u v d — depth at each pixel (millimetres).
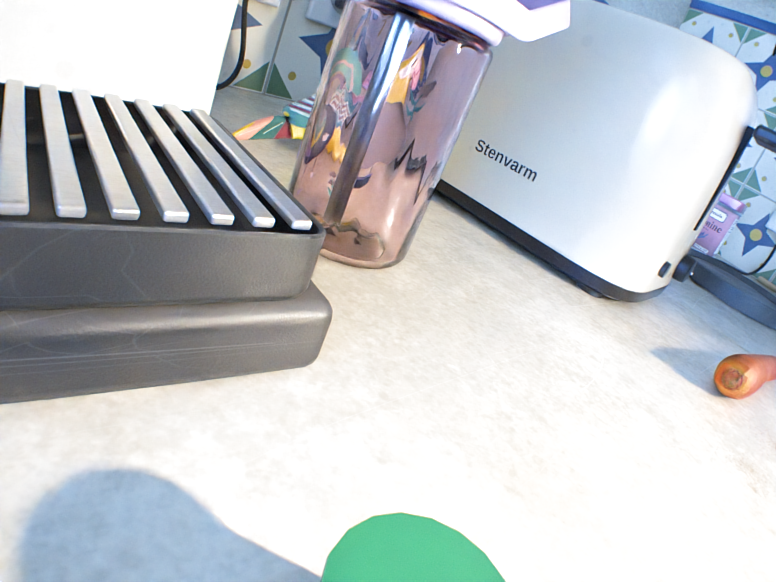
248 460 122
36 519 87
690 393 268
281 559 102
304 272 132
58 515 90
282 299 134
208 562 95
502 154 378
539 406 197
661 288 393
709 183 320
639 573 135
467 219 404
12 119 114
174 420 124
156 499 103
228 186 130
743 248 913
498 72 374
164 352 117
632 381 252
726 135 298
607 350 276
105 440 110
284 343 140
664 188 310
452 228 365
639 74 304
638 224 323
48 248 88
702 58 282
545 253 362
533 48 353
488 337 233
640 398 238
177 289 111
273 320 134
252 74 533
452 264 300
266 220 120
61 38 163
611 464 179
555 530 140
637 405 230
